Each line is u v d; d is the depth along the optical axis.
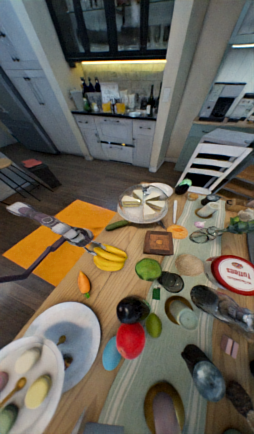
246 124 1.324
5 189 1.736
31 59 1.324
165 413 0.264
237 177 1.388
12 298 1.003
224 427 0.279
